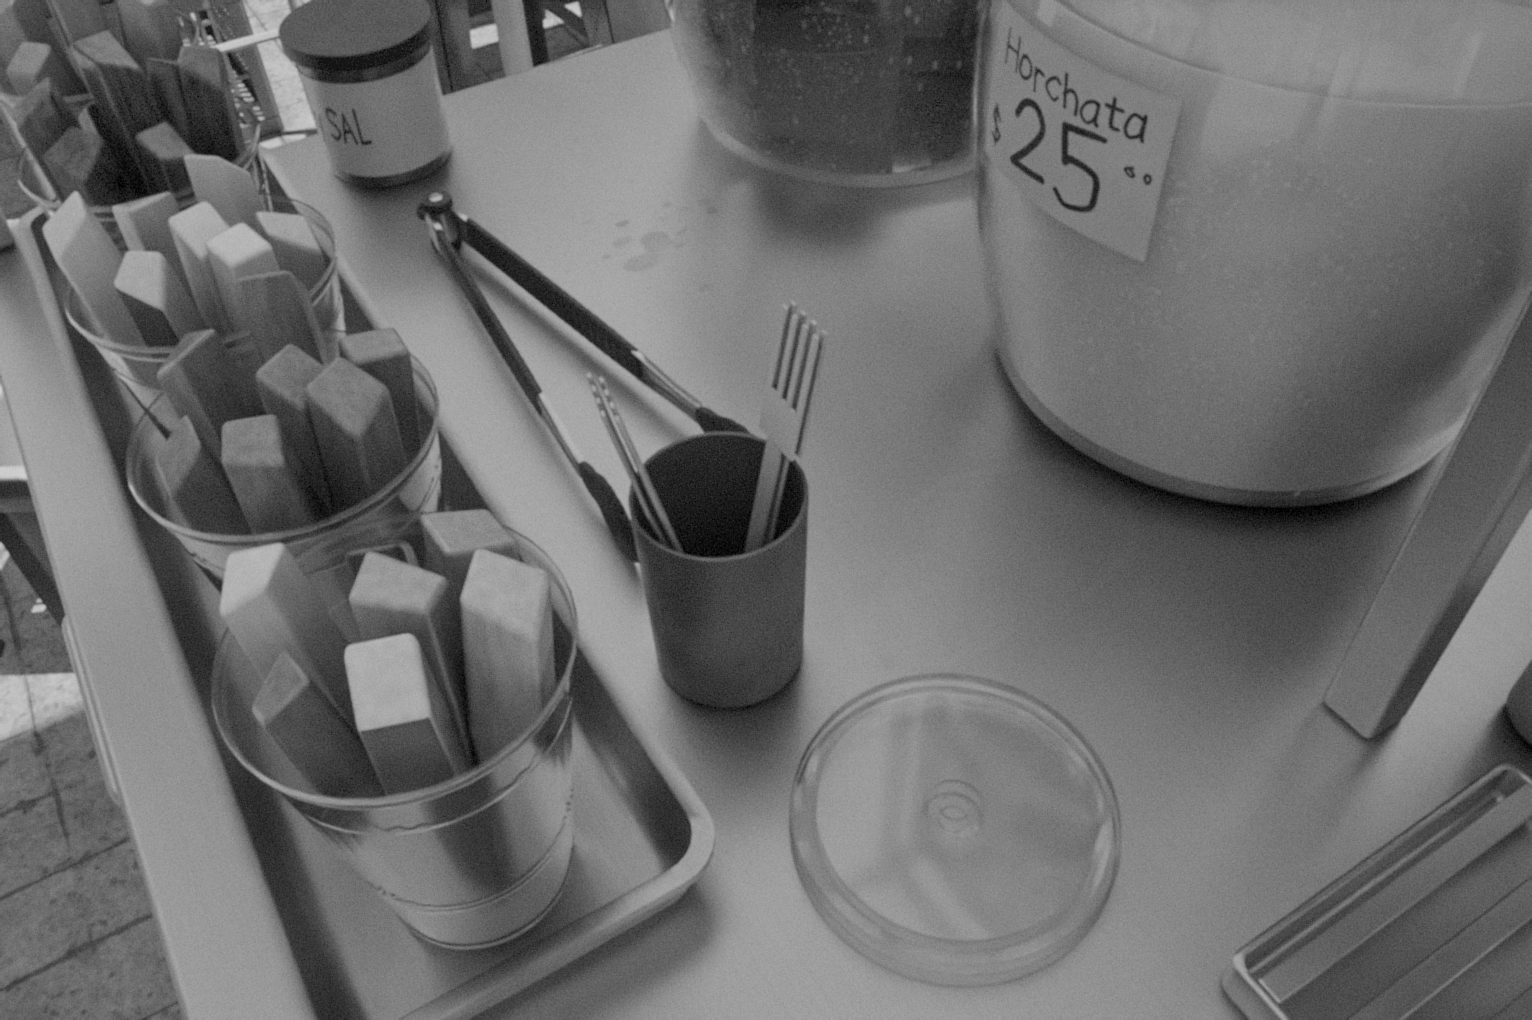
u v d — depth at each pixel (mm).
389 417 368
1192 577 496
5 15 549
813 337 381
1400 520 514
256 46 2247
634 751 421
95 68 460
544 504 533
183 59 481
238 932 404
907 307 619
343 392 358
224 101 493
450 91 2059
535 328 615
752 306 623
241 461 339
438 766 302
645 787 423
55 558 519
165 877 418
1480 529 364
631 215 680
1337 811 424
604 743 443
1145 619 482
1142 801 429
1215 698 457
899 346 598
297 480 356
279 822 426
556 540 518
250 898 380
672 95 769
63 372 601
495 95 775
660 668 467
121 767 448
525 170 714
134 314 416
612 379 587
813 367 387
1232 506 522
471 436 563
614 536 508
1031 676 465
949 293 626
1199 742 444
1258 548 506
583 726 451
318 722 308
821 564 506
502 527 333
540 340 608
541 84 783
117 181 485
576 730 451
